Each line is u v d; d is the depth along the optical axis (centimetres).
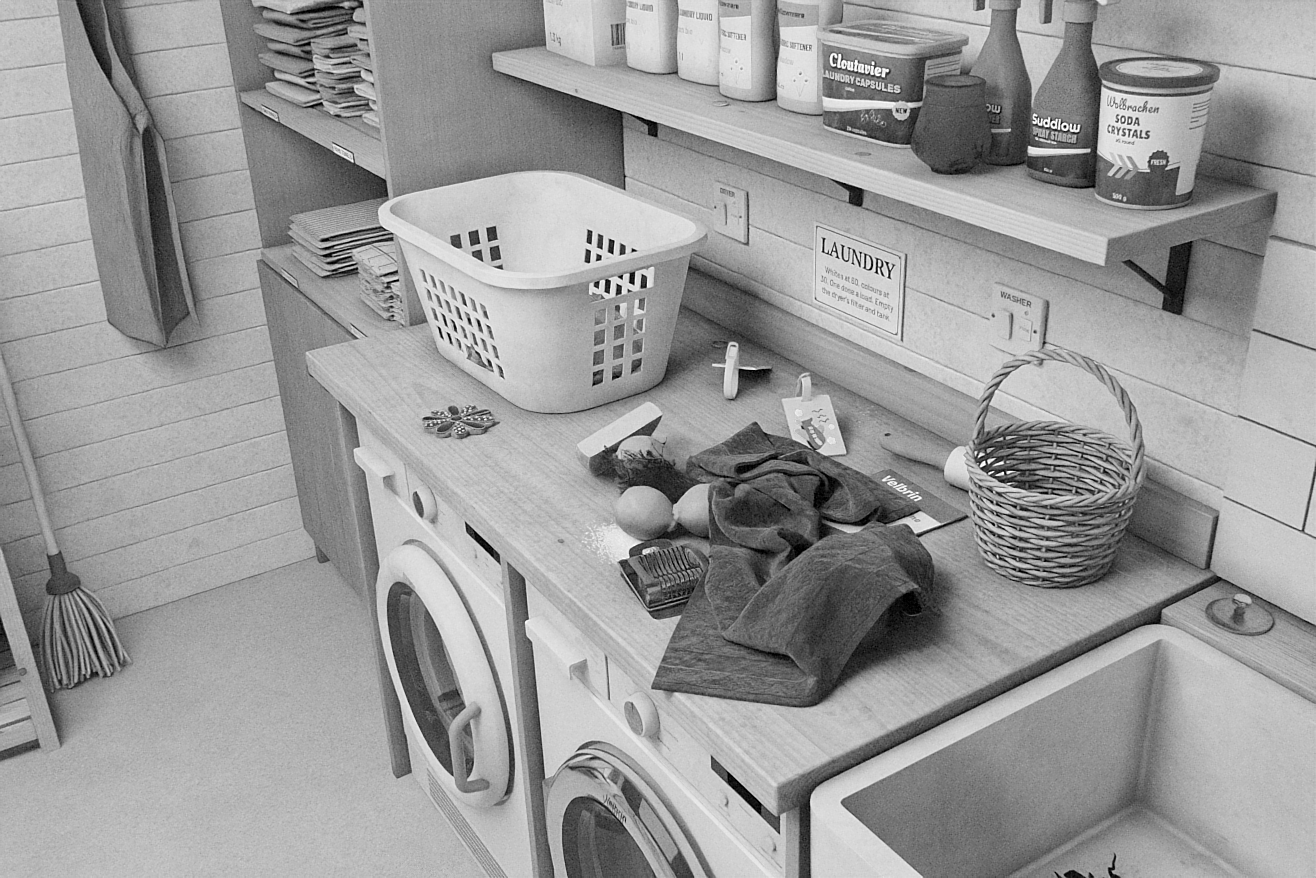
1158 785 149.9
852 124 158.5
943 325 181.2
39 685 267.6
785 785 122.4
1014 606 146.4
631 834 158.0
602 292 221.6
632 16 199.1
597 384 195.4
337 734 275.9
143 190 268.9
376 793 259.1
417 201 217.7
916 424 188.4
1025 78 141.8
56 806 259.1
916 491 169.5
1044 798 142.1
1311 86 127.6
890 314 189.2
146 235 273.0
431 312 212.1
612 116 237.9
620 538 162.7
